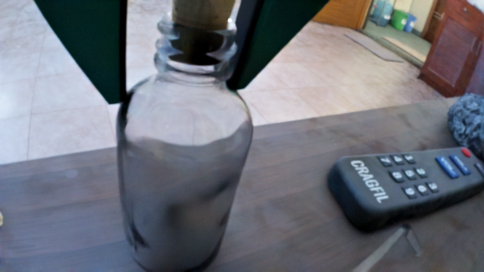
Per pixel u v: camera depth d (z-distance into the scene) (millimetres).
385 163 173
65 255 103
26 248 98
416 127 267
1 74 1110
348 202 153
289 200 158
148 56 1517
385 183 159
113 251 112
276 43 79
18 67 1187
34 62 1251
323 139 212
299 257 130
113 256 110
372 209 141
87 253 107
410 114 288
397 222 157
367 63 2284
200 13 60
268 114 1301
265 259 126
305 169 181
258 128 205
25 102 1001
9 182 120
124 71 68
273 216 147
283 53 1977
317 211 155
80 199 127
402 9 4511
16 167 129
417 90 2099
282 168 177
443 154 202
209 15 61
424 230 157
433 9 4172
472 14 1722
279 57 1897
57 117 981
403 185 161
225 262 121
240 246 129
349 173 159
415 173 173
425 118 292
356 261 133
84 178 138
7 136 836
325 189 170
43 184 127
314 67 1898
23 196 118
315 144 205
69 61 1319
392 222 151
